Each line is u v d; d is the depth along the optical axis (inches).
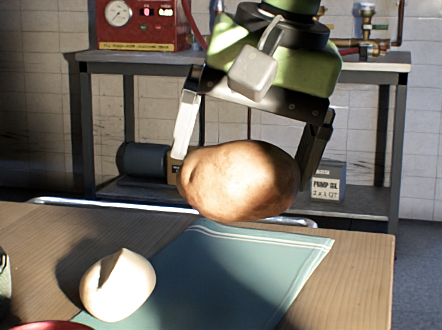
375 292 31.70
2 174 162.67
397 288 109.52
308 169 21.49
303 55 19.92
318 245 36.99
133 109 149.45
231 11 141.78
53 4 150.48
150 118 151.05
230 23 20.00
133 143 139.94
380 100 138.70
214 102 146.82
